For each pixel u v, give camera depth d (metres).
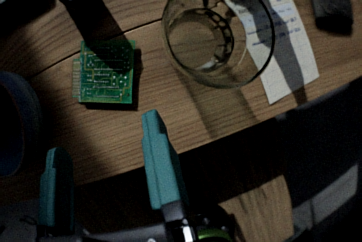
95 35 0.219
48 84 0.226
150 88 0.241
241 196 0.492
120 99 0.232
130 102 0.234
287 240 1.480
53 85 0.227
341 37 0.246
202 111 0.254
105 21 0.216
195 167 0.457
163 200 0.107
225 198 0.487
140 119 0.249
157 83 0.241
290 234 0.570
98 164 0.258
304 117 1.297
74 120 0.241
